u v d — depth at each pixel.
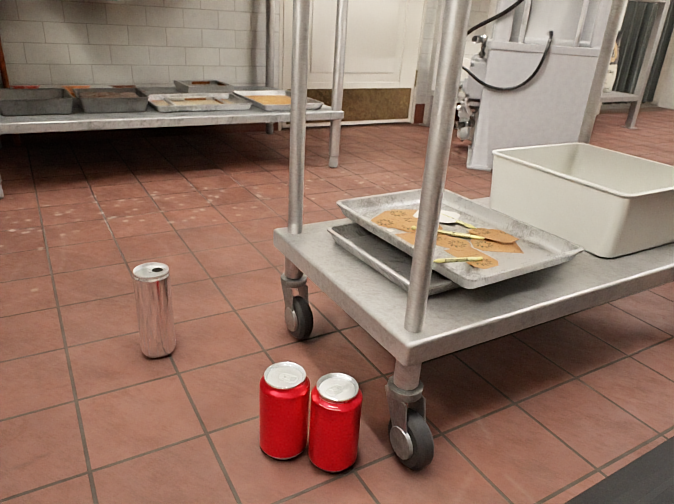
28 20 1.975
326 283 0.785
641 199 0.853
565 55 1.954
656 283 0.885
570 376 0.925
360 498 0.665
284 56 2.521
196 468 0.692
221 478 0.680
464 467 0.721
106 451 0.709
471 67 2.153
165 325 0.877
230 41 2.369
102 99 1.644
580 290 0.784
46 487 0.651
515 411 0.832
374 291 0.742
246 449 0.727
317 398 0.660
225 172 1.930
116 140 2.266
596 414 0.837
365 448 0.742
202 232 1.409
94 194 1.629
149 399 0.806
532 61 1.987
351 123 2.852
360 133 2.711
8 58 1.989
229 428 0.761
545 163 1.152
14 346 0.906
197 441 0.735
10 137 2.091
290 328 0.966
